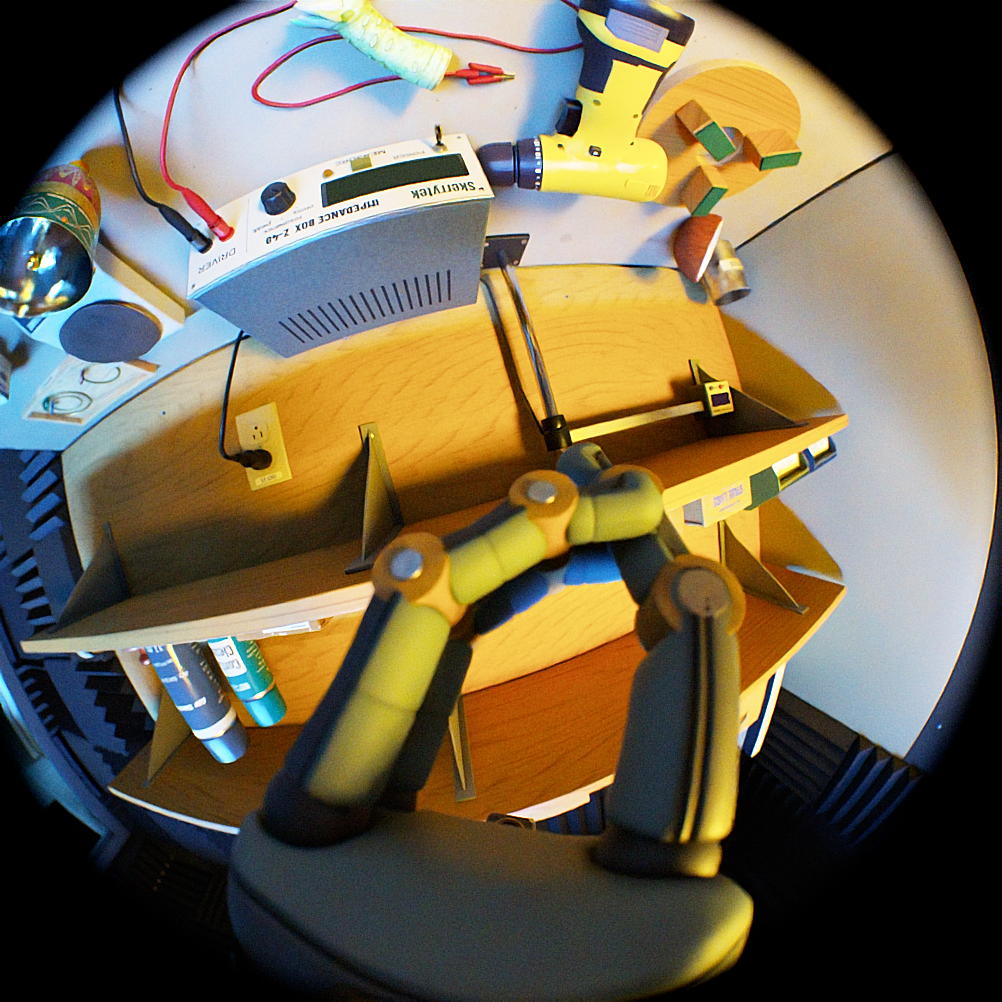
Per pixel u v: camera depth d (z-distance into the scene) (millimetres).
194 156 81
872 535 234
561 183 175
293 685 375
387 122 125
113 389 254
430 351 374
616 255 372
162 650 205
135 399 308
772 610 335
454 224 178
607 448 417
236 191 132
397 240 181
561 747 273
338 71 70
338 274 197
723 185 163
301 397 355
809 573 365
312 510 367
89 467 294
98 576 263
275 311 210
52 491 248
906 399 149
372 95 98
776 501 429
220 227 126
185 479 334
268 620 165
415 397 376
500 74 93
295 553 367
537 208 260
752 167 142
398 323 366
